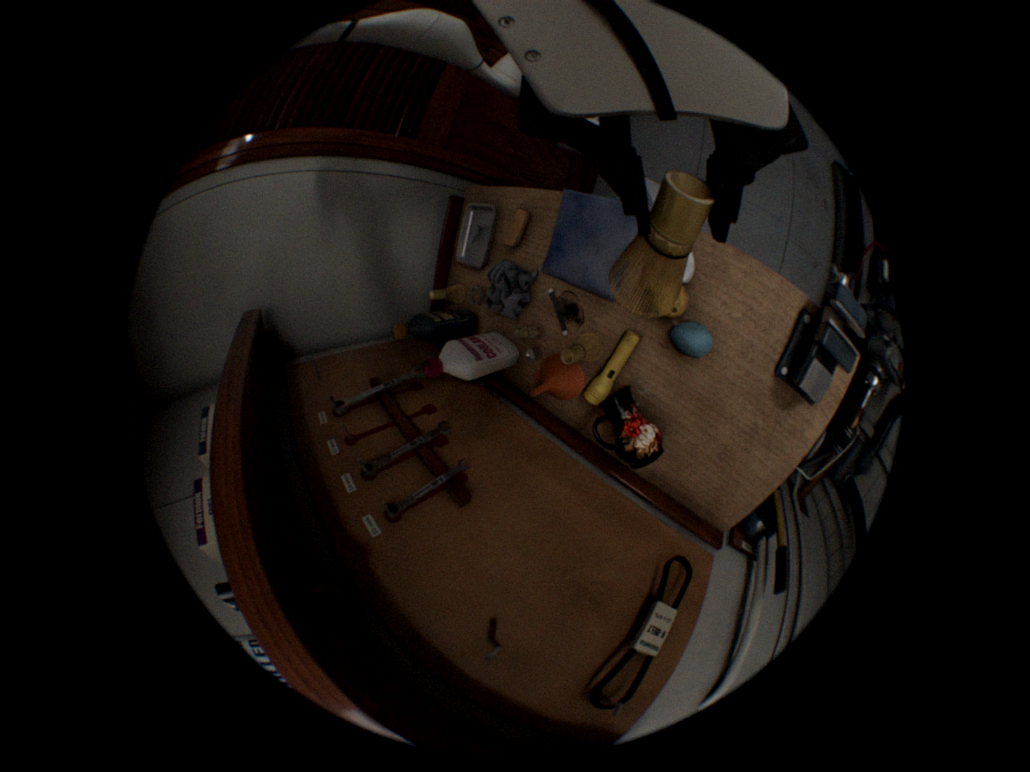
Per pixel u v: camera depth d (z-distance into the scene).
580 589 0.250
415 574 0.226
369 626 0.139
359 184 0.420
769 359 0.257
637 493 0.439
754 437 0.291
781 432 0.246
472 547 0.287
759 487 0.279
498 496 0.377
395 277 0.670
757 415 0.285
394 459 0.361
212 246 0.175
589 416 0.542
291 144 0.202
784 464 0.237
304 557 0.151
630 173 0.076
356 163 0.375
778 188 0.413
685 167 0.745
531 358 0.584
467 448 0.452
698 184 0.075
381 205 0.504
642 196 0.082
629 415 0.408
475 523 0.324
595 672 0.118
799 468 0.437
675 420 0.406
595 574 0.274
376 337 0.726
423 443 0.402
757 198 0.542
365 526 0.259
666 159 0.791
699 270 0.315
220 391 0.154
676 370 0.389
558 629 0.190
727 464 0.335
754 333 0.271
